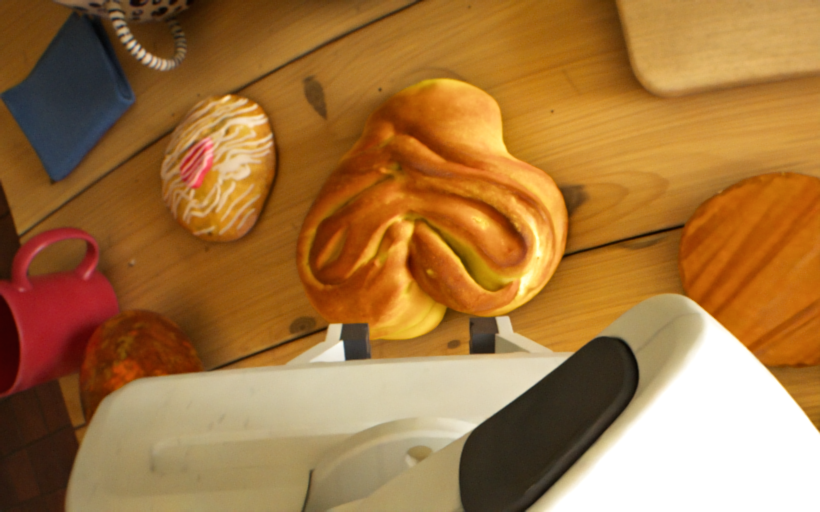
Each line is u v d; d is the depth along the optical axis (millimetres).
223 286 433
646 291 377
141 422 175
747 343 352
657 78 314
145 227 431
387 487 113
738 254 334
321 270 364
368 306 366
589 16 327
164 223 426
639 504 95
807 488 106
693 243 338
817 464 106
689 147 343
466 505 98
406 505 107
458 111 330
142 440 169
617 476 92
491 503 95
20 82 410
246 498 155
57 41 383
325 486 159
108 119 395
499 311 381
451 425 160
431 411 187
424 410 188
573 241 376
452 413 187
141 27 376
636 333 99
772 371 376
